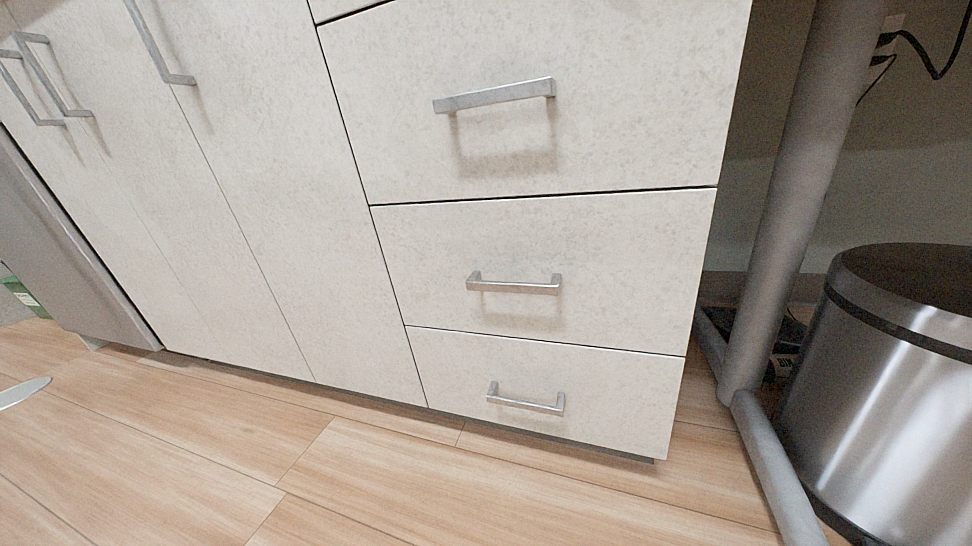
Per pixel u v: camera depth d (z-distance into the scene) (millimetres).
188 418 722
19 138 594
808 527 355
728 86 223
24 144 597
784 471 400
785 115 663
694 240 276
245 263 526
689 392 612
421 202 365
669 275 297
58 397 859
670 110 240
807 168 357
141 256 640
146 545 483
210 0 330
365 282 446
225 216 487
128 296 762
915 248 368
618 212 287
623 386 374
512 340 401
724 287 855
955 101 577
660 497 453
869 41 301
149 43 346
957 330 263
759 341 461
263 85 355
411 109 309
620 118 254
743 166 726
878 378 320
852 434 353
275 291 533
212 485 561
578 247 315
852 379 343
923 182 638
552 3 236
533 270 344
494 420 488
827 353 370
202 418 716
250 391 780
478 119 292
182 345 778
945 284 299
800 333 658
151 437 683
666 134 248
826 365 372
